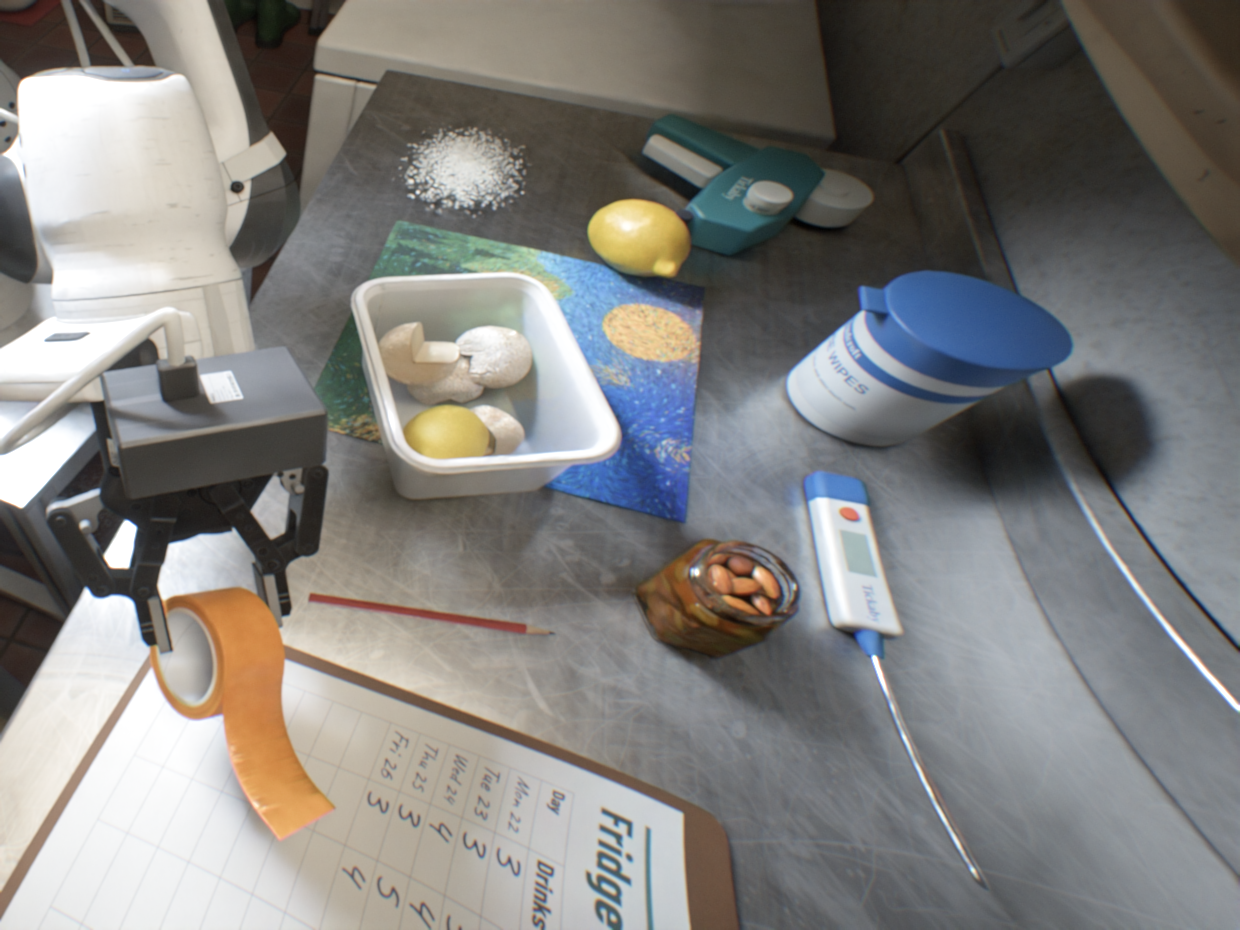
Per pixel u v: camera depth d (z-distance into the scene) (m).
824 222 0.842
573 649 0.536
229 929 0.429
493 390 0.677
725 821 0.479
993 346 0.563
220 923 0.430
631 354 0.714
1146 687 0.529
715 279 0.789
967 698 0.537
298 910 0.435
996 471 0.643
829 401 0.650
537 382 0.629
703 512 0.613
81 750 0.477
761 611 0.496
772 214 0.796
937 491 0.639
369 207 0.831
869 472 0.647
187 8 0.478
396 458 0.580
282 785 0.391
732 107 1.053
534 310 0.633
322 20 2.611
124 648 0.519
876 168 0.935
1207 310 0.590
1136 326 0.621
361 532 0.584
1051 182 0.749
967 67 0.948
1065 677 0.554
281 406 0.282
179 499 0.414
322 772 0.474
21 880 0.437
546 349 0.616
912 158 0.927
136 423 0.273
